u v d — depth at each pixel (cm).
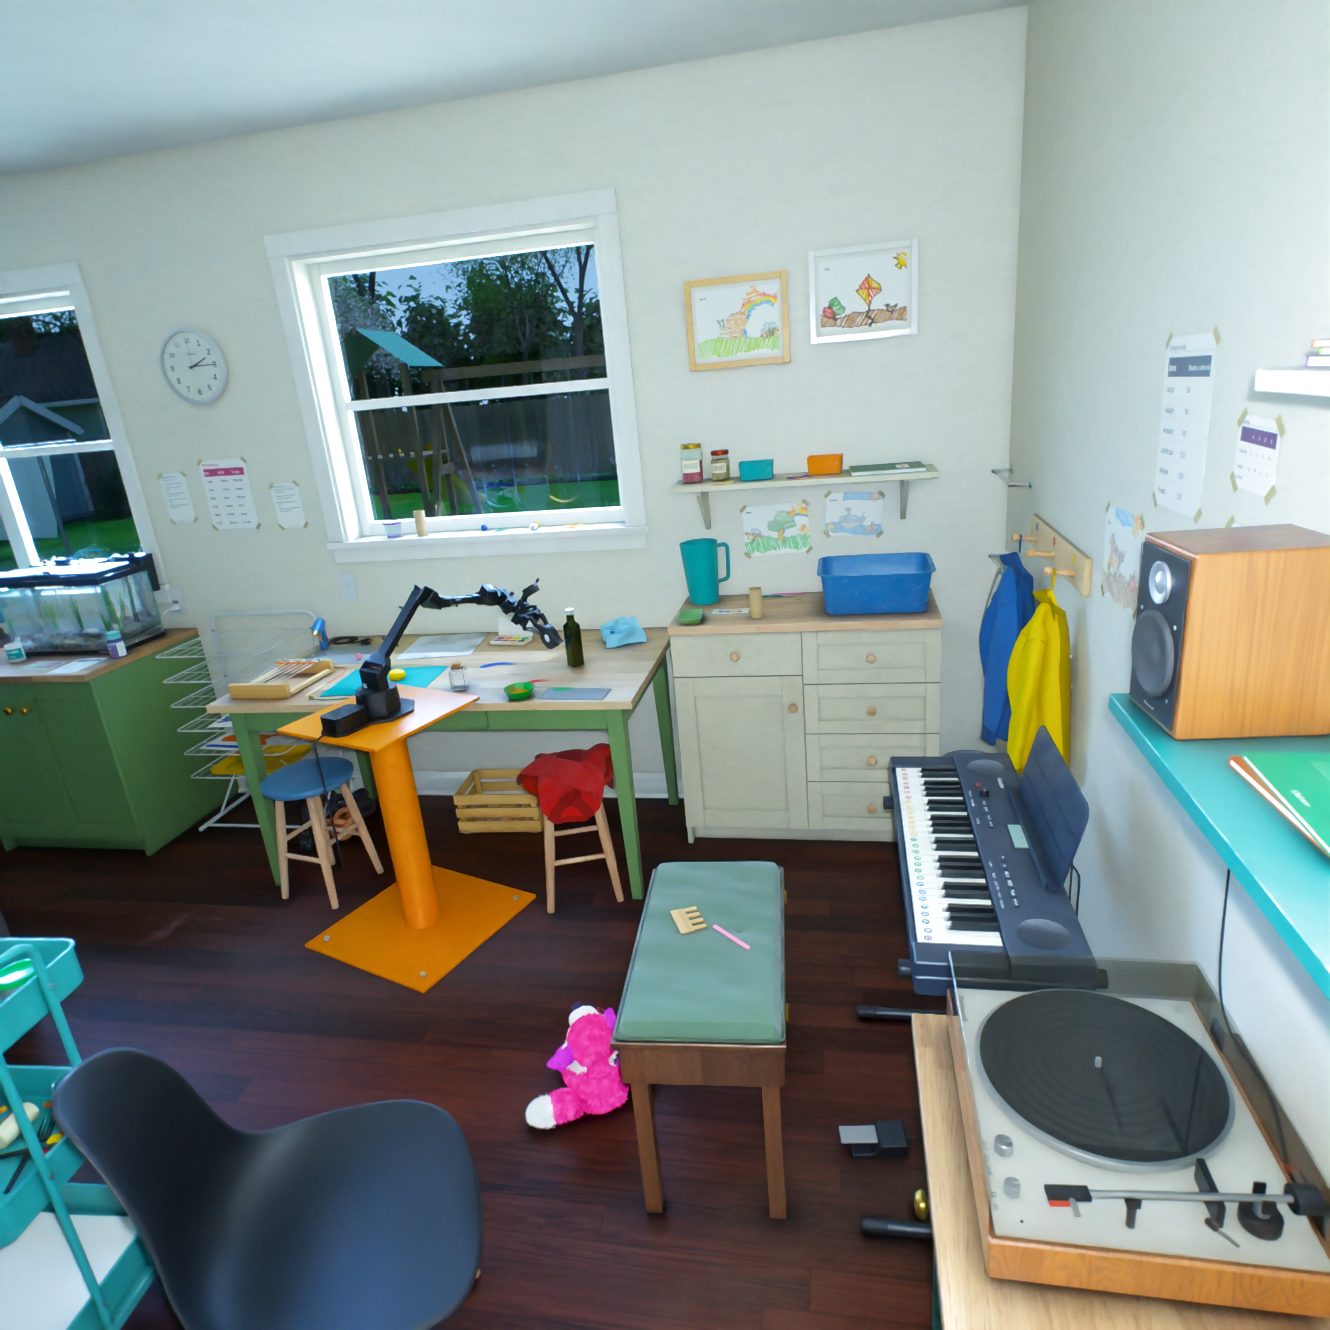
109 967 283.3
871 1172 188.2
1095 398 192.5
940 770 205.8
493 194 298.6
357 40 235.7
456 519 353.2
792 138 276.1
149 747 354.1
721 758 310.6
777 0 234.5
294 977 270.0
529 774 286.4
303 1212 143.8
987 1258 91.8
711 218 288.2
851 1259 170.4
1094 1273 89.3
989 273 278.3
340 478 347.9
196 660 380.4
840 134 273.2
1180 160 142.1
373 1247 136.2
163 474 359.0
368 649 344.2
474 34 238.8
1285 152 108.5
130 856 354.6
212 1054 240.6
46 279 338.3
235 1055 239.4
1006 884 159.2
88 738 337.4
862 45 264.3
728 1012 166.7
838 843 317.0
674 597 335.0
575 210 293.7
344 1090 223.8
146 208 323.1
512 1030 239.3
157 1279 179.0
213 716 390.0
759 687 297.9
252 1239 140.1
